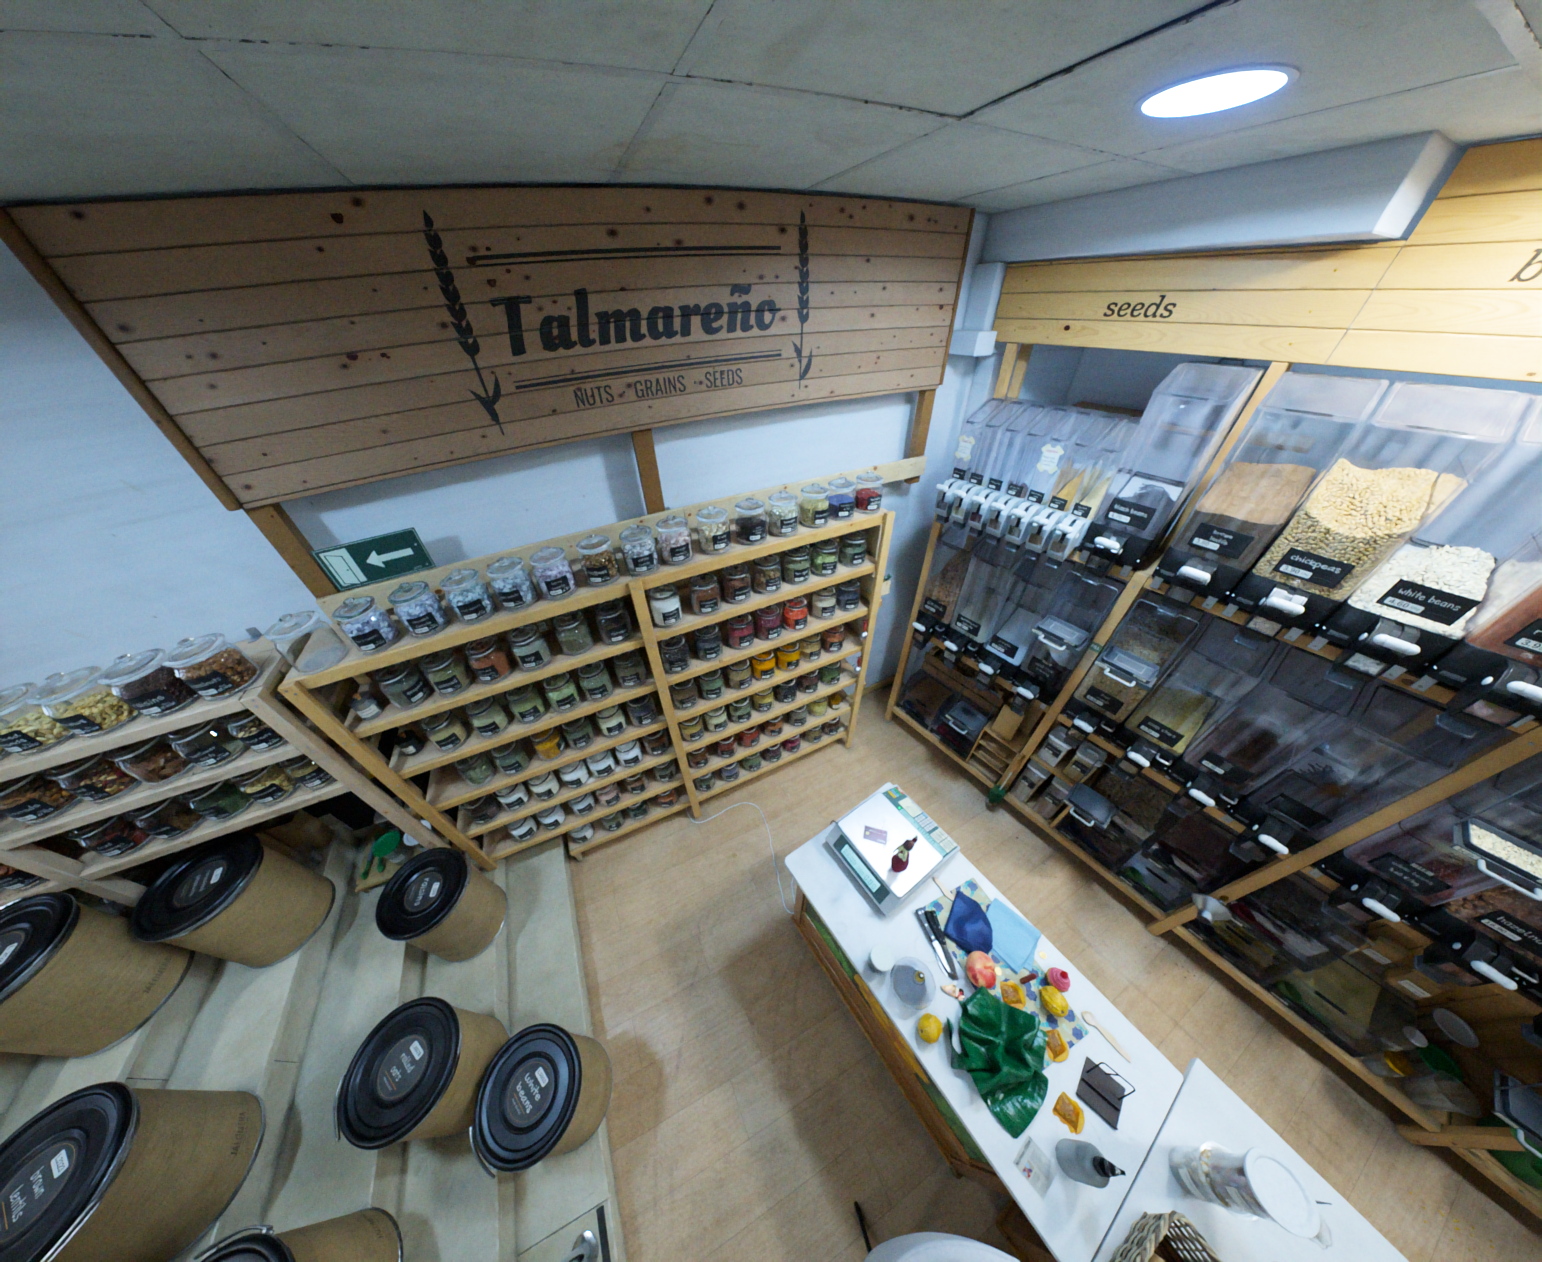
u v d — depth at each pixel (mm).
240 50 401
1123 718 1606
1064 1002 1087
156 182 662
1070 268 1391
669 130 724
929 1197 1308
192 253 752
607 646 1568
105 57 381
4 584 943
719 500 1619
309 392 949
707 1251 1244
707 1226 1286
